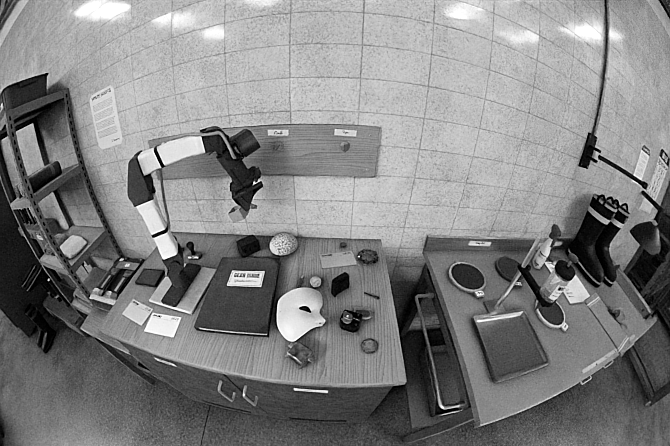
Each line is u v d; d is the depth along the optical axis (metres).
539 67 0.520
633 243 1.024
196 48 0.531
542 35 0.439
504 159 0.754
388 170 0.807
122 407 0.818
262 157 0.759
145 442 0.693
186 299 0.648
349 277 0.793
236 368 0.499
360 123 0.712
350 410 0.763
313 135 0.718
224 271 0.752
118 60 0.483
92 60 0.439
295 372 0.510
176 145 0.476
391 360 0.544
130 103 0.603
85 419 0.585
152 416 0.860
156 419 0.854
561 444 0.627
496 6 0.421
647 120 0.449
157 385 1.052
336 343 0.587
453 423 0.546
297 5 0.482
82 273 1.270
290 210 0.907
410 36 0.536
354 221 0.934
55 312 0.991
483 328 0.645
